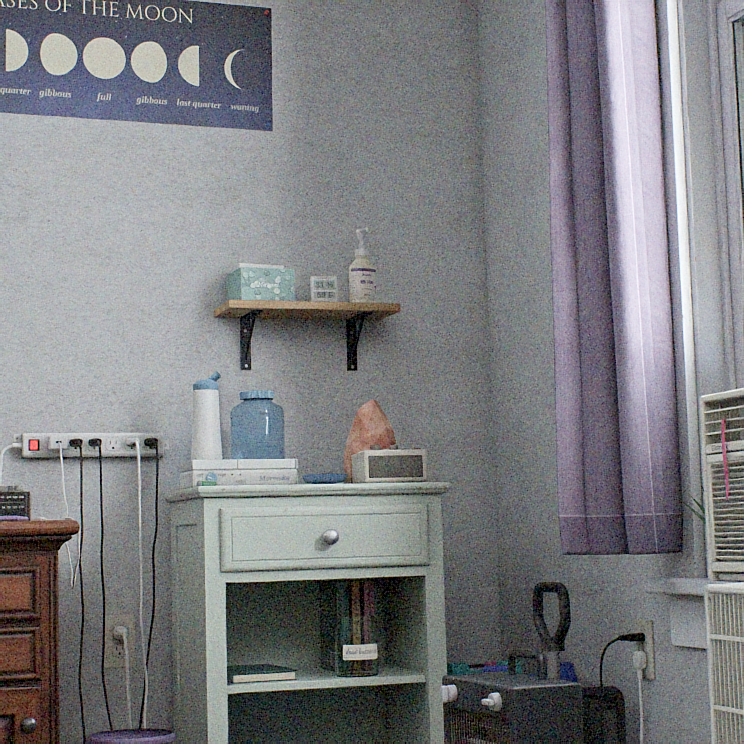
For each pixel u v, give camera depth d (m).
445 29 3.813
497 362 3.711
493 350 3.735
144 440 3.429
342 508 3.131
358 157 3.704
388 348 3.674
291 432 3.576
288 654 3.418
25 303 3.417
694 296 2.841
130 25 3.560
